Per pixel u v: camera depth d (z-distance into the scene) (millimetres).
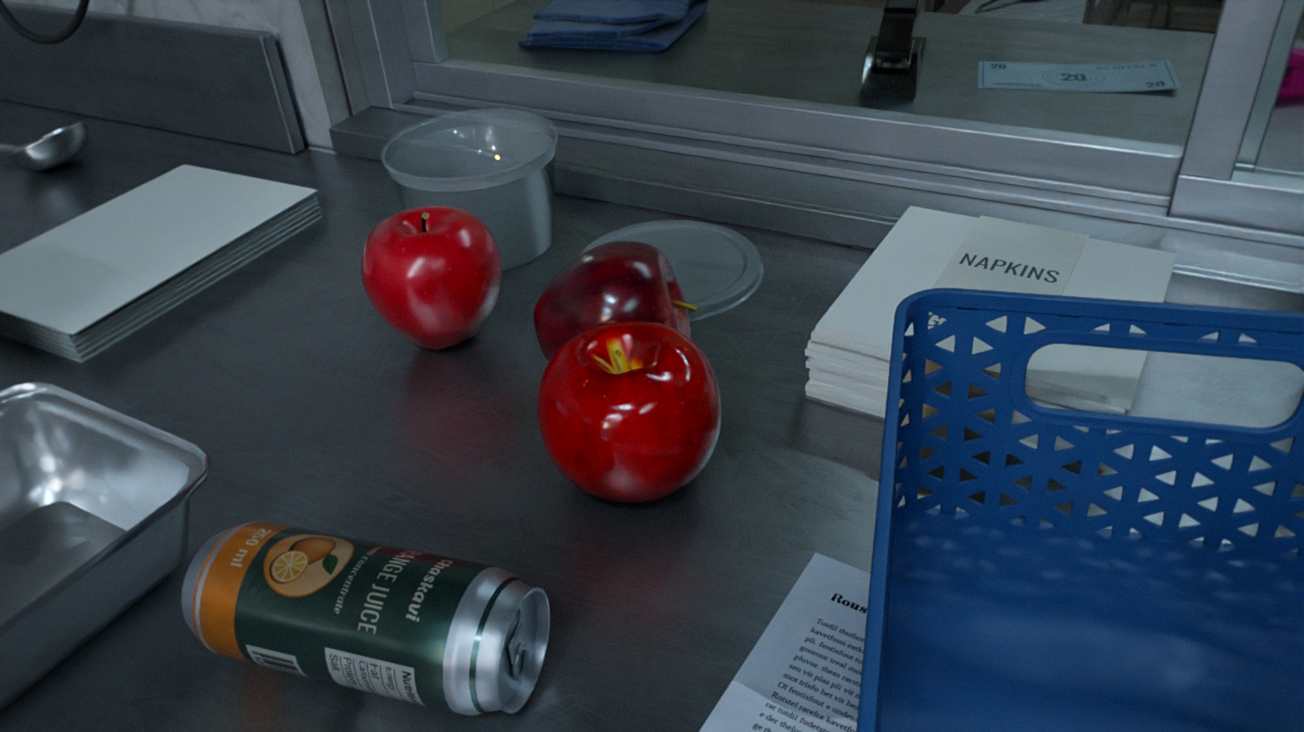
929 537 419
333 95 817
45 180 821
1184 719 341
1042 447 401
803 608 399
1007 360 385
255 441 513
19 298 611
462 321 540
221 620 363
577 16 965
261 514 467
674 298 523
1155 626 374
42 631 378
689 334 519
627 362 445
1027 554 408
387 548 373
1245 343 359
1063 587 392
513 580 360
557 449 429
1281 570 393
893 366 337
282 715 373
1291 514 389
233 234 666
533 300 614
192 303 636
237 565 367
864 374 489
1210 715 342
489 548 439
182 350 590
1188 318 357
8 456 473
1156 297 492
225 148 856
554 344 495
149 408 543
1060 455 401
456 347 575
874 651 241
